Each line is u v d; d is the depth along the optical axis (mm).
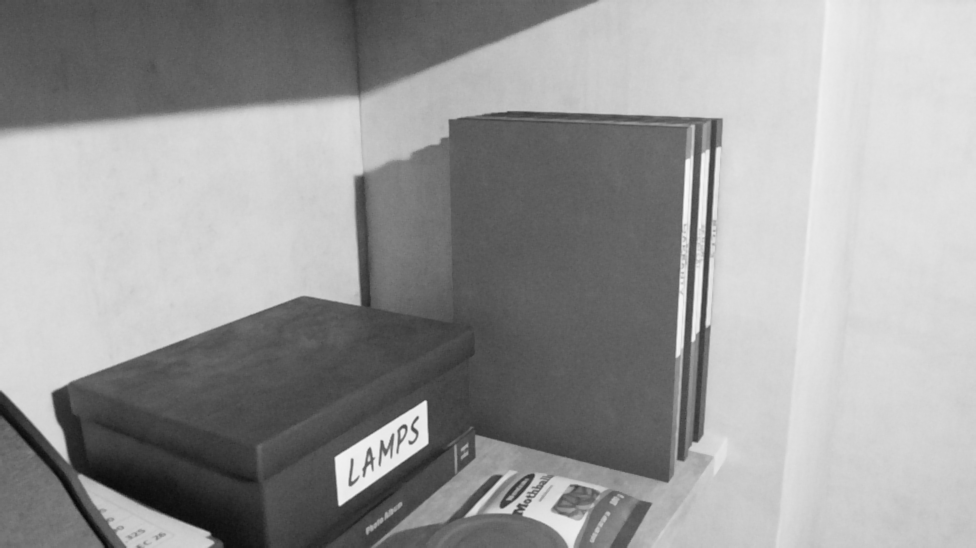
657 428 809
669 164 740
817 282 896
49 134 711
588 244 800
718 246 864
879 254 1160
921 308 1147
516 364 875
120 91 766
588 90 898
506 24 930
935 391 1163
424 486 786
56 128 716
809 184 802
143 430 656
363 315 872
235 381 702
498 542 630
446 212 1033
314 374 715
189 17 822
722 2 803
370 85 1048
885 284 1165
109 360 793
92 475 724
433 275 1067
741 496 917
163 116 811
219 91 867
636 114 876
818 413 1052
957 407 1152
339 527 685
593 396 837
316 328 833
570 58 900
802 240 818
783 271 835
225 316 915
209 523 647
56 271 733
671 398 794
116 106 765
